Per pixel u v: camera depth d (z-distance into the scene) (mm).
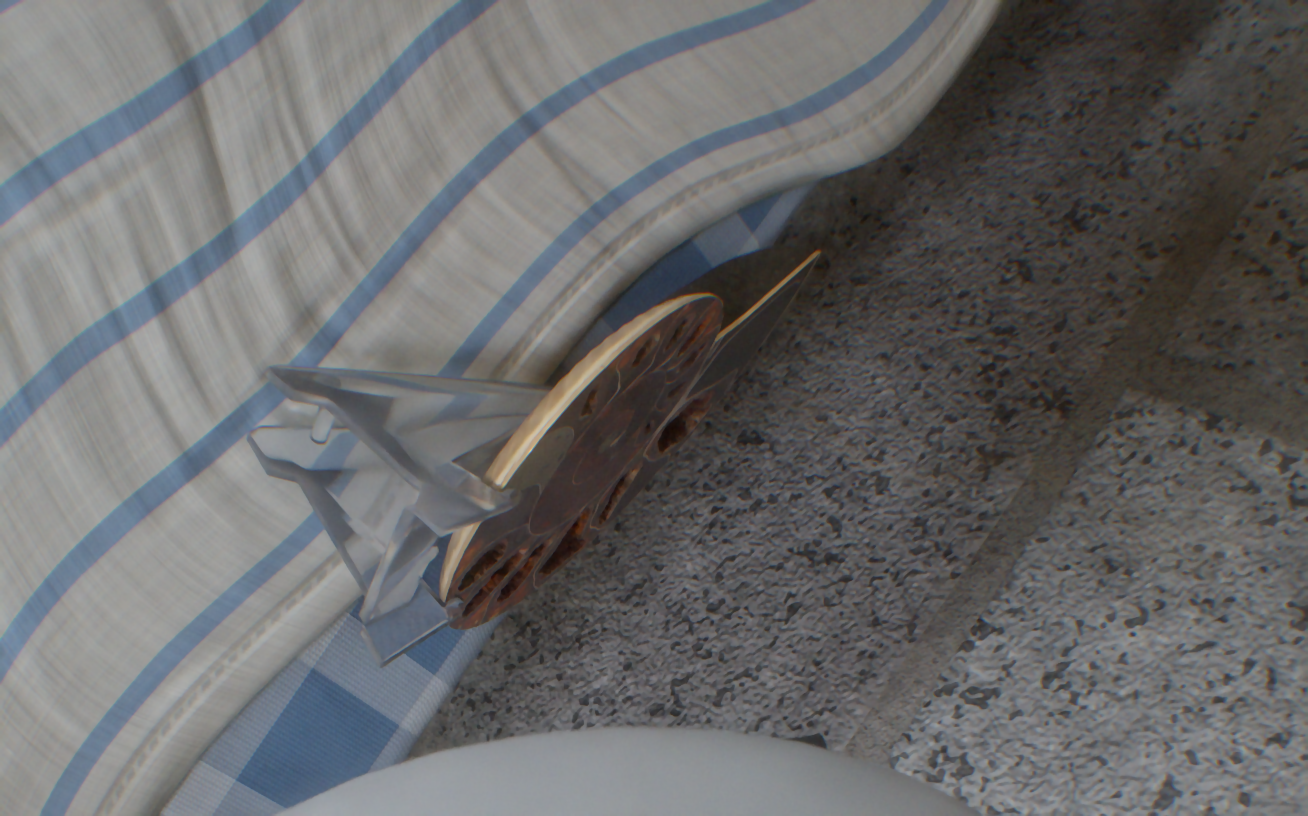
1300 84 413
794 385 489
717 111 314
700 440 505
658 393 297
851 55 333
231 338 273
